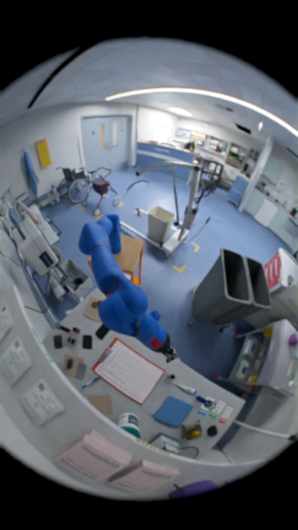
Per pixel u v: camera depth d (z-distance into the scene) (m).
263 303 0.900
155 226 2.005
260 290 0.992
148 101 1.987
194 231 2.511
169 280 1.883
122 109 2.301
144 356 0.600
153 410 0.441
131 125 3.009
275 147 1.544
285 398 0.344
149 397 0.482
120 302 0.238
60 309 1.527
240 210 3.138
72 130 1.887
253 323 1.358
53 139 1.724
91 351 0.588
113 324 0.235
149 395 0.488
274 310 1.001
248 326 1.531
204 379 0.531
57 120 1.400
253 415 0.516
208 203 3.274
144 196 3.123
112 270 0.297
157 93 1.283
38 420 0.110
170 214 1.987
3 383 0.134
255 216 3.138
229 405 0.419
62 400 0.170
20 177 1.711
